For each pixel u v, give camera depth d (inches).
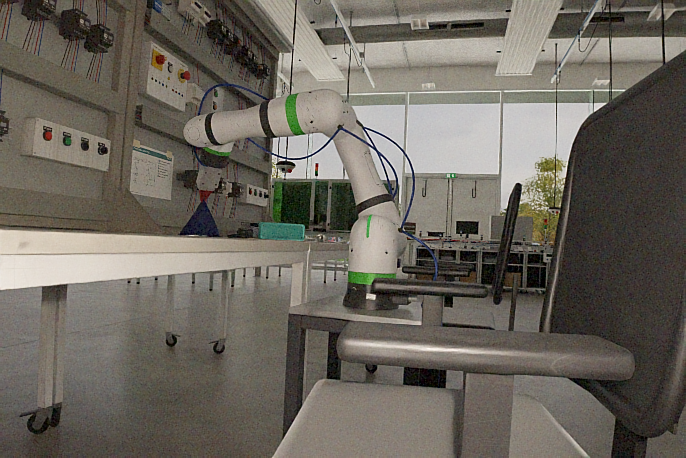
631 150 24.53
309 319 44.31
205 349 115.58
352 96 636.59
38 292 194.51
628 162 24.71
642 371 20.21
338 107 49.86
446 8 429.81
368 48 532.05
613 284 24.42
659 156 21.55
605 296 25.14
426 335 14.38
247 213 102.68
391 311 45.63
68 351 104.27
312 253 55.55
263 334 138.21
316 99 49.79
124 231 58.04
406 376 40.78
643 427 18.13
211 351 113.94
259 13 92.88
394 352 14.03
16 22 45.26
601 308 25.40
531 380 101.37
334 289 282.13
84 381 84.33
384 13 447.01
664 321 19.17
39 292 194.73
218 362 104.29
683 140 19.66
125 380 86.89
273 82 111.32
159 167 70.78
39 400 60.76
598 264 26.68
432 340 14.07
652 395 19.09
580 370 13.35
